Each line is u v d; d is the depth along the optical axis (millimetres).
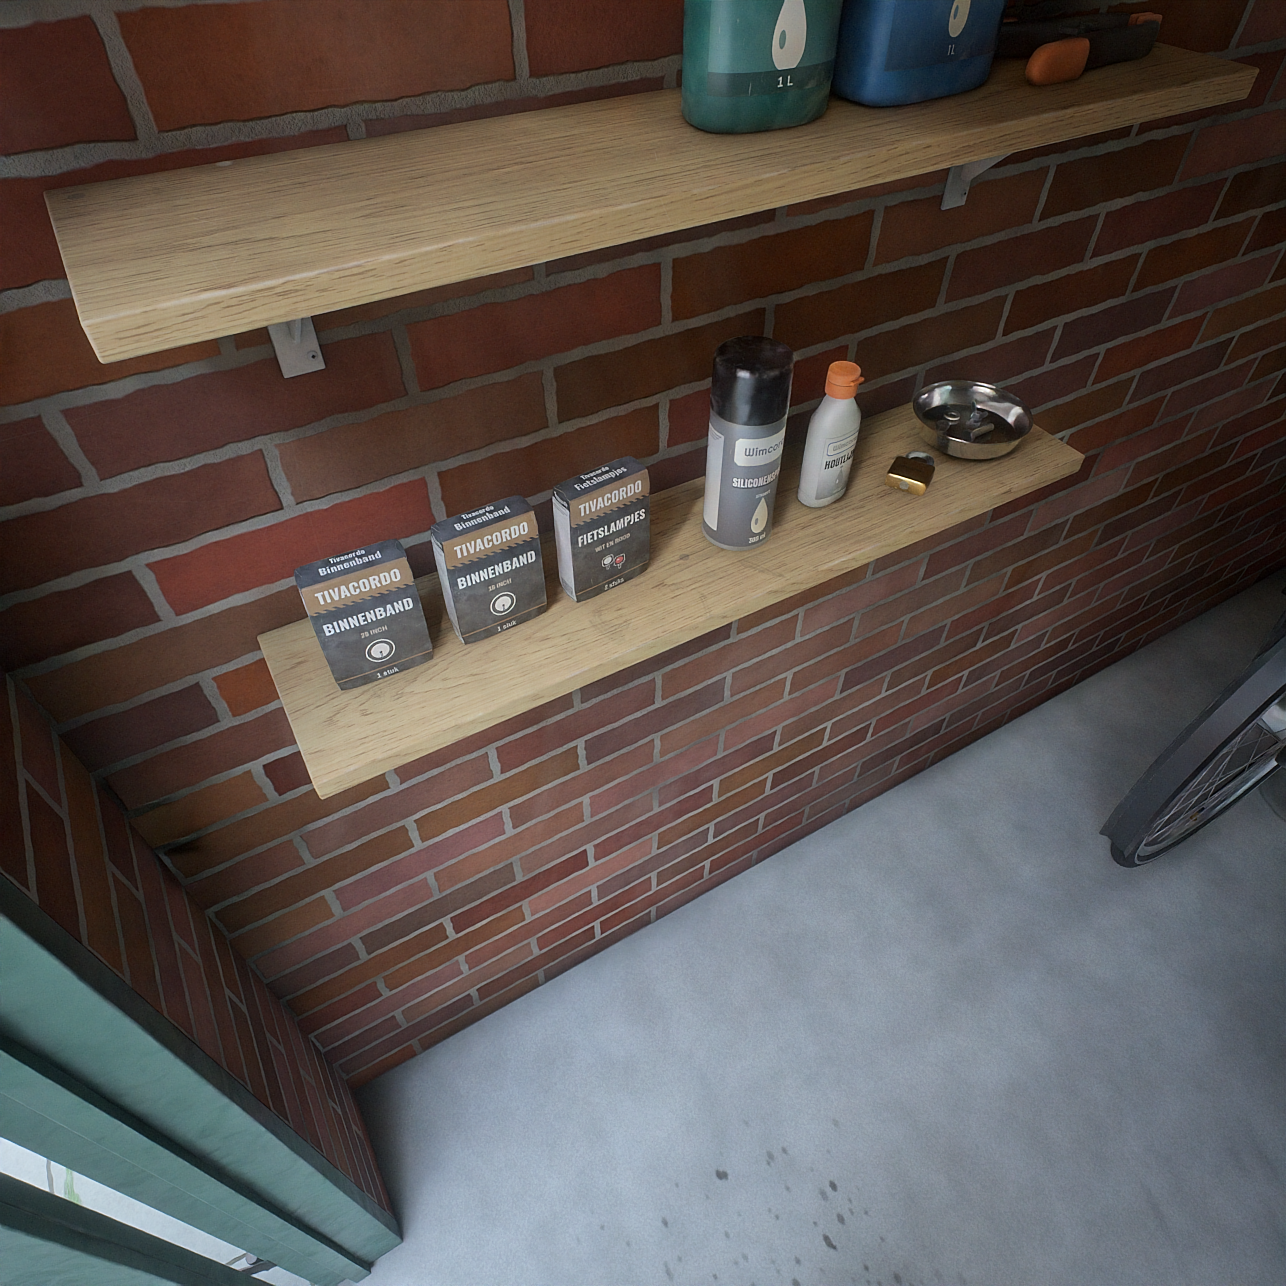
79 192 447
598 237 445
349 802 893
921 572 1215
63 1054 552
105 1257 707
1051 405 1107
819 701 1311
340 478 647
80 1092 575
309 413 602
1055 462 871
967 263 853
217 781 779
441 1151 1289
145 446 559
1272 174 1029
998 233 848
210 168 473
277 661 679
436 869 1060
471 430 679
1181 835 1573
